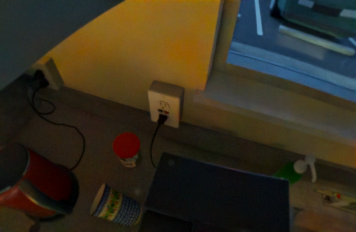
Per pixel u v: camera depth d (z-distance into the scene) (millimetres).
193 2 286
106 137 608
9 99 512
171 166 235
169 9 308
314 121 385
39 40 82
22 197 307
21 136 577
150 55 403
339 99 406
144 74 454
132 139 495
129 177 523
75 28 105
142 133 627
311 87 418
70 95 627
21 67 76
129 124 633
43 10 78
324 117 395
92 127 630
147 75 453
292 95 440
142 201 479
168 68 415
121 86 520
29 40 76
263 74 444
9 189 281
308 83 427
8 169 289
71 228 407
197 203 205
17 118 557
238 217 194
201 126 541
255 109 401
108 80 518
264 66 459
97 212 359
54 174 394
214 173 231
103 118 660
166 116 476
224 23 382
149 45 383
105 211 367
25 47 75
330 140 408
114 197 392
